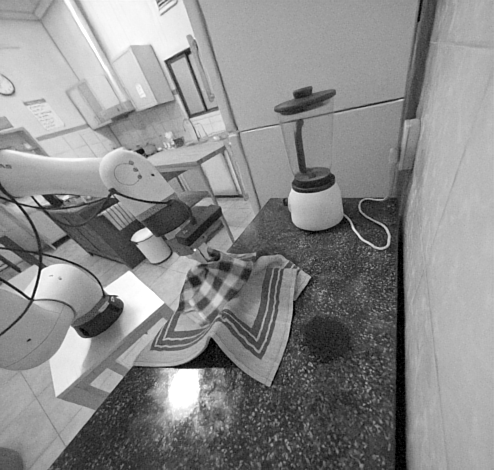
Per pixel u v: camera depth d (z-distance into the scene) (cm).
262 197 103.2
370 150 68.4
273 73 66.2
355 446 27.7
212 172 291.2
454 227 19.6
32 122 322.3
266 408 33.4
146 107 295.4
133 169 39.4
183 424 34.6
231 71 71.4
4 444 115.9
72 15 265.4
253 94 73.1
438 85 34.1
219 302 49.4
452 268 18.9
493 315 11.9
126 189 39.8
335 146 72.4
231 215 265.0
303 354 38.3
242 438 31.3
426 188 34.2
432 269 25.3
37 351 44.7
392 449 26.6
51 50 332.1
